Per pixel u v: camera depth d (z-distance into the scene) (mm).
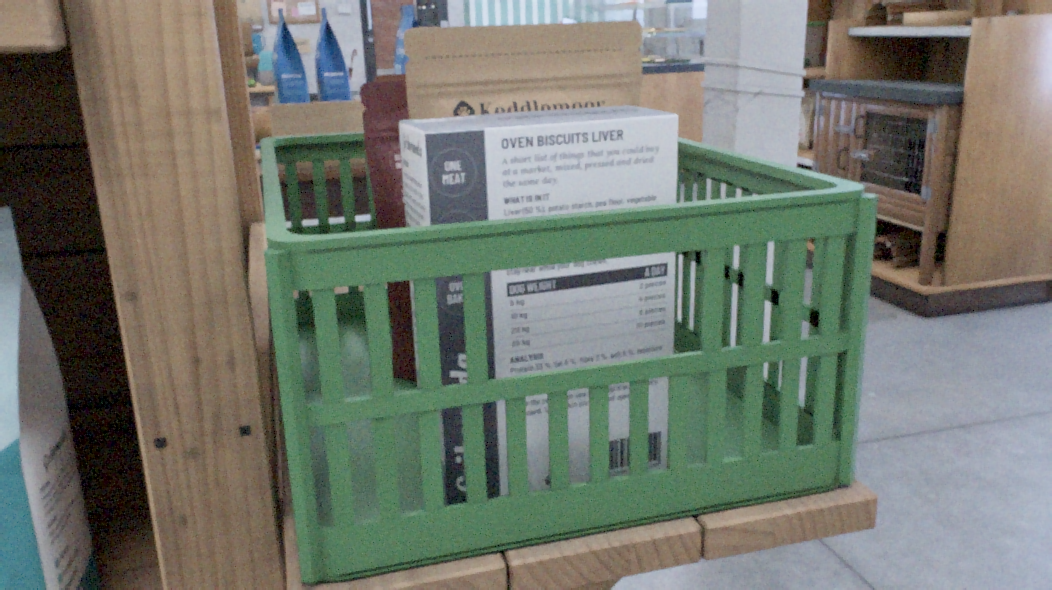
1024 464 2303
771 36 1956
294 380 404
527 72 546
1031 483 2212
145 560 608
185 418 458
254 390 464
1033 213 3366
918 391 2749
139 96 412
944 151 3229
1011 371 2878
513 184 442
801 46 1981
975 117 3183
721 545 483
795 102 2015
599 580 467
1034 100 3230
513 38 538
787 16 1953
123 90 410
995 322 3319
